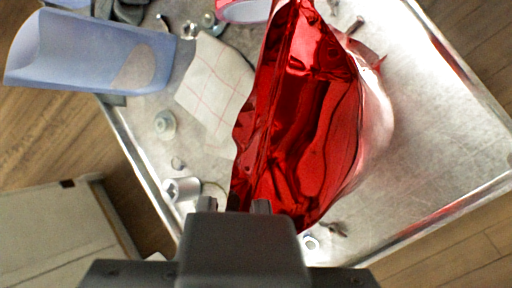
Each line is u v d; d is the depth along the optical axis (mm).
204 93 524
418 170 413
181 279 82
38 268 1328
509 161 359
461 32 1065
